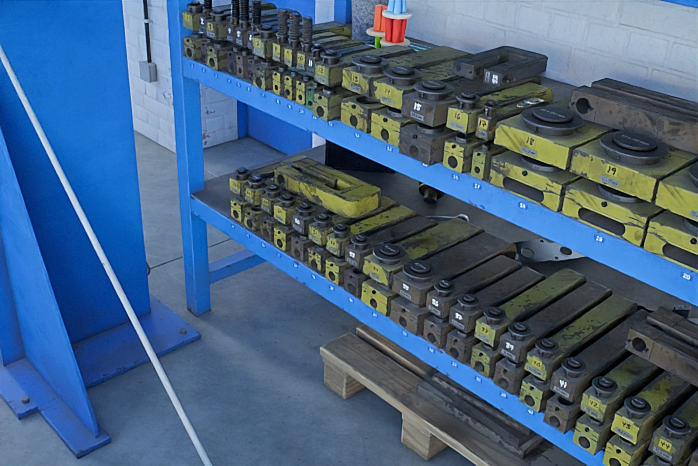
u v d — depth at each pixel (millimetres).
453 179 1568
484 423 1957
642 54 1917
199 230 2472
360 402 2264
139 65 3718
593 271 2076
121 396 2242
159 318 2556
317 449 2089
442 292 1693
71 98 2101
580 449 1535
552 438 1582
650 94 1453
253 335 2529
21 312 2221
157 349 2411
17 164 2066
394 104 1601
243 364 2396
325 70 1703
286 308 2673
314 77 1737
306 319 2621
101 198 2285
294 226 2036
